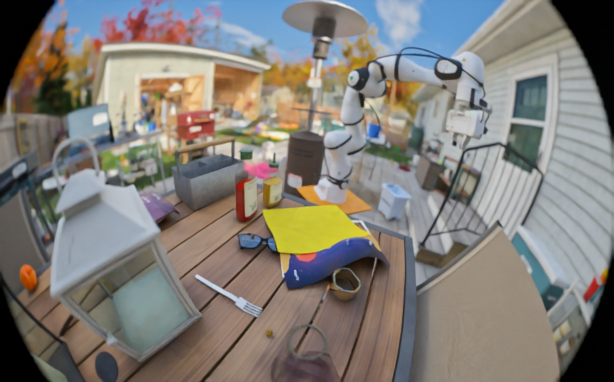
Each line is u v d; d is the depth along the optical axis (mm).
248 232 479
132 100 3347
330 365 208
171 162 2731
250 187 479
